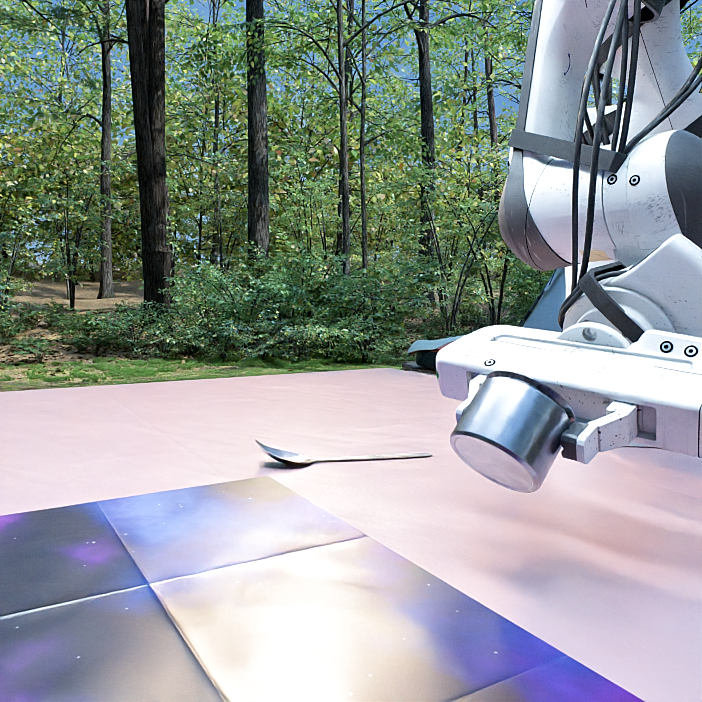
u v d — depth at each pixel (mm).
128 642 308
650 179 480
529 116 572
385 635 316
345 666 289
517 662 293
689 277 436
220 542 433
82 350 11013
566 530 460
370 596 356
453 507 508
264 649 303
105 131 23547
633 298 467
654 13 536
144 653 299
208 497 528
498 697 268
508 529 461
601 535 451
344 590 364
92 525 463
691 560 409
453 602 350
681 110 678
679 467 632
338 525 466
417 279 12142
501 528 463
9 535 443
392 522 474
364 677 281
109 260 23995
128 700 264
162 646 305
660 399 376
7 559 403
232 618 331
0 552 414
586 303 495
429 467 626
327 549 422
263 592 360
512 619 333
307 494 539
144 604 346
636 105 699
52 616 332
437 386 1185
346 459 645
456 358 478
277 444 718
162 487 556
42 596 354
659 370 405
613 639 314
